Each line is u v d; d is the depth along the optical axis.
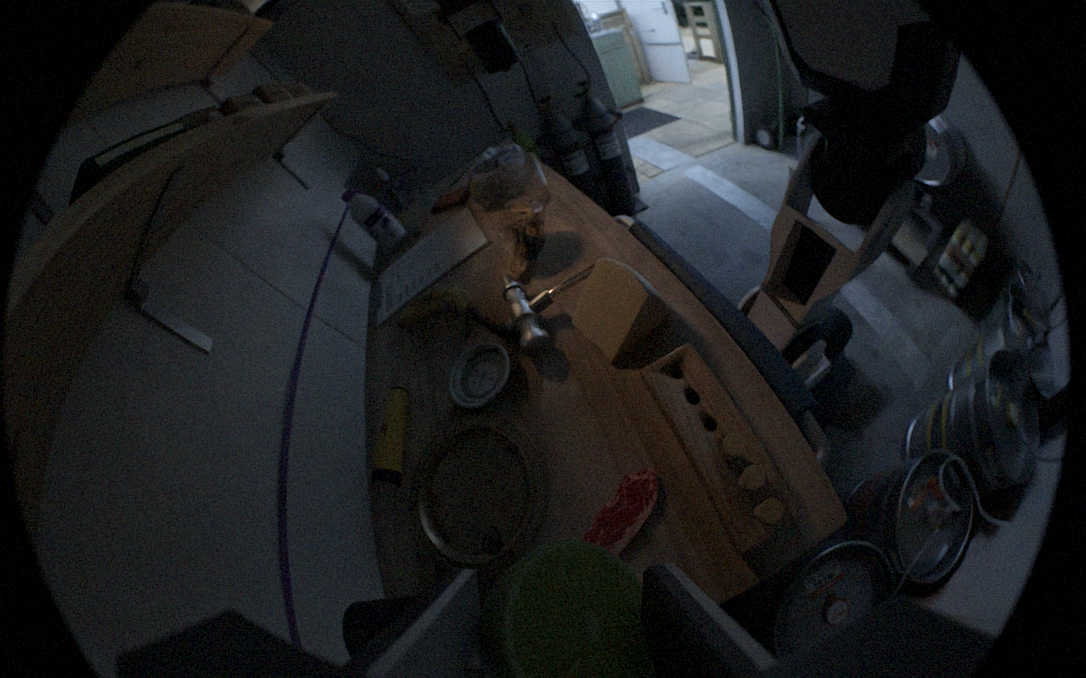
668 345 0.332
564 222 0.507
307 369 0.431
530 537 0.291
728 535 0.218
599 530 0.268
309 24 0.503
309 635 0.207
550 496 0.314
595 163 1.547
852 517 0.573
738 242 1.310
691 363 0.282
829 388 0.745
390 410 0.431
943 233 0.633
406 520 0.373
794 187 0.311
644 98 2.511
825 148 0.219
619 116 1.186
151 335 0.179
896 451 0.631
